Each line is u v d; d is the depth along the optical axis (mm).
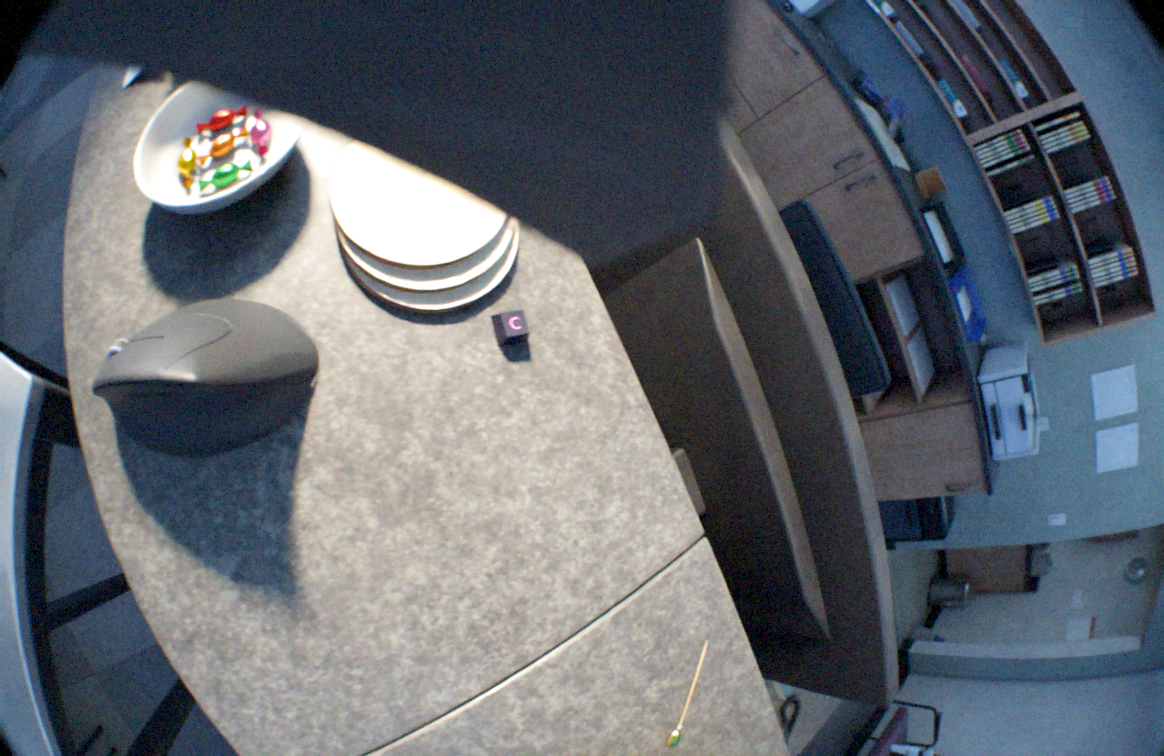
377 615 189
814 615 312
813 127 1386
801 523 311
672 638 266
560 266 269
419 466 213
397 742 177
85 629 537
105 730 436
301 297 194
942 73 1062
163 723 231
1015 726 1226
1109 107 426
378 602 191
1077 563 1831
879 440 1731
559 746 217
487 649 212
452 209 221
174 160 146
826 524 296
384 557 197
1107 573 1448
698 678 271
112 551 681
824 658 329
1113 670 790
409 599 198
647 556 266
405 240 207
